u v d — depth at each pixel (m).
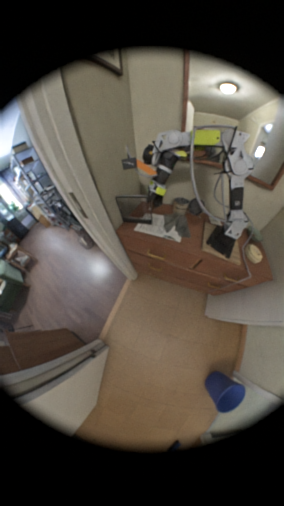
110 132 0.193
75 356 0.329
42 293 0.922
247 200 0.340
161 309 0.886
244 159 0.113
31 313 0.708
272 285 0.251
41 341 0.302
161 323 0.802
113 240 0.468
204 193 0.440
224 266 0.341
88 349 0.466
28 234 1.943
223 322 0.723
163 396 0.329
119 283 1.066
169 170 0.247
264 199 0.278
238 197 0.195
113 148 0.247
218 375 0.355
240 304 0.426
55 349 0.332
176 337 0.708
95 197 0.276
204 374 0.431
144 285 1.046
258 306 0.290
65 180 0.169
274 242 0.289
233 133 0.083
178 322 0.795
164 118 0.202
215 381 0.306
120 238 0.493
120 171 0.344
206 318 0.782
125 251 0.661
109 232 0.418
